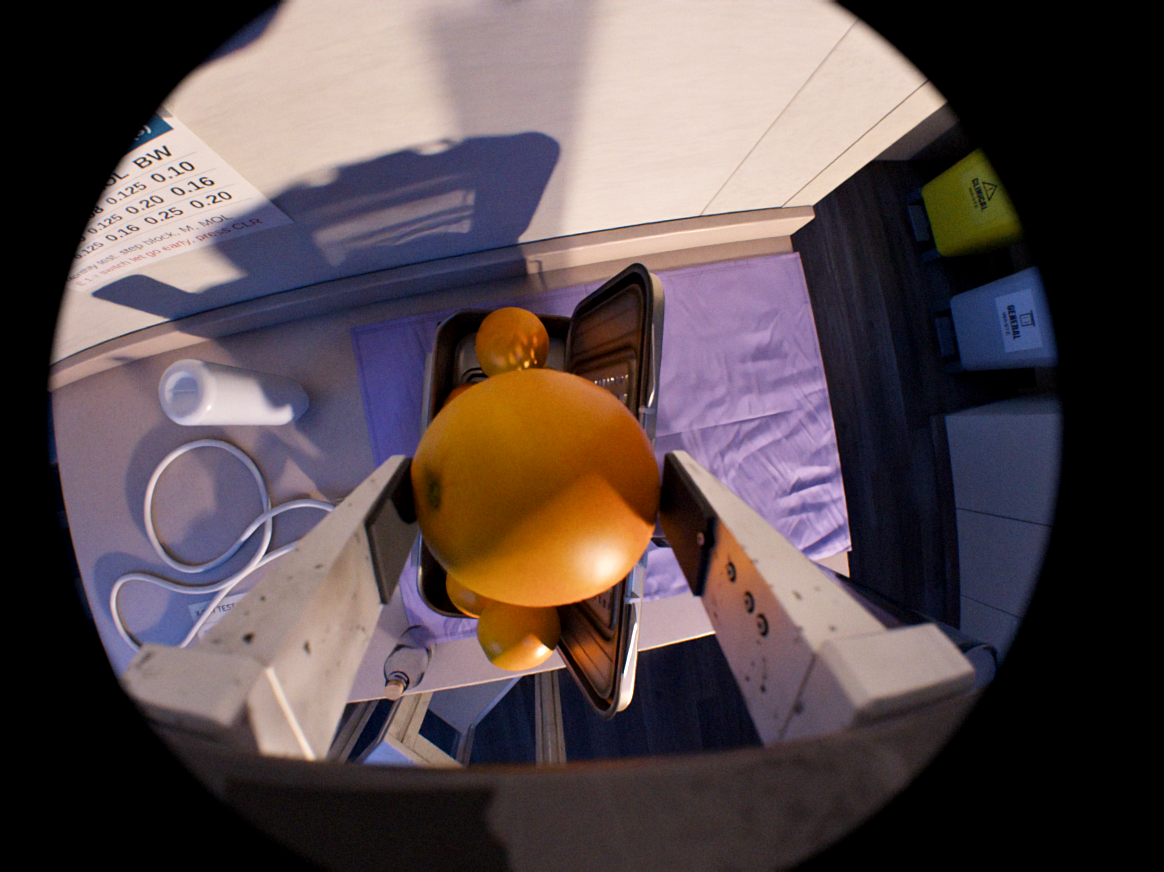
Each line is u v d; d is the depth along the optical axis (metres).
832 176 0.373
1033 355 1.027
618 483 0.097
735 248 0.483
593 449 0.096
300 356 0.460
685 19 0.183
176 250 0.284
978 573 1.202
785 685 0.062
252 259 0.335
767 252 0.484
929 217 1.311
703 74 0.225
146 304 0.355
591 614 0.313
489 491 0.090
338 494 0.462
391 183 0.281
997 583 1.122
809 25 0.187
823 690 0.051
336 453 0.462
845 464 1.379
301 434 0.460
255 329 0.457
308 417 0.460
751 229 0.448
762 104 0.258
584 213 0.384
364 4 0.146
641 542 0.107
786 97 0.252
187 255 0.299
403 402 0.465
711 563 0.092
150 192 0.212
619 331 0.295
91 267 0.258
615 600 0.275
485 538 0.092
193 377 0.291
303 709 0.059
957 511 1.275
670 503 0.115
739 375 0.482
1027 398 1.198
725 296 0.481
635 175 0.332
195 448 0.454
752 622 0.073
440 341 0.402
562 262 0.453
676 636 0.479
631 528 0.101
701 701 1.356
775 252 0.485
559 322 0.409
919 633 0.052
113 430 0.448
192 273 0.328
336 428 0.462
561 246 0.423
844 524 0.488
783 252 0.485
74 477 0.445
